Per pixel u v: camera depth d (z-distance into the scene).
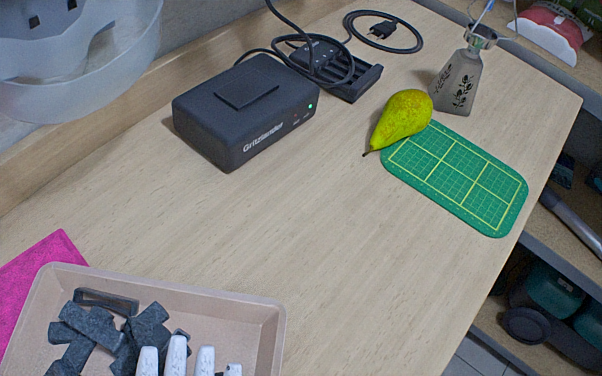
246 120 0.440
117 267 0.392
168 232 0.419
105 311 0.334
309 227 0.441
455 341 0.392
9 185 0.390
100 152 0.464
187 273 0.398
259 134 0.450
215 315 0.372
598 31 0.794
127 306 0.368
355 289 0.409
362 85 0.537
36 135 0.390
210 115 0.439
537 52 0.682
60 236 0.397
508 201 0.493
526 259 1.440
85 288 0.356
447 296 0.417
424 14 0.729
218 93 0.450
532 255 1.473
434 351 0.385
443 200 0.479
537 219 0.965
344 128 0.527
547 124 0.597
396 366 0.373
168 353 0.264
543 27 0.670
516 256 1.441
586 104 0.670
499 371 1.313
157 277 0.392
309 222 0.444
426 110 0.485
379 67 0.564
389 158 0.504
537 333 1.184
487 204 0.485
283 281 0.405
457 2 0.740
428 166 0.505
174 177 0.456
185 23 0.472
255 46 0.582
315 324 0.386
